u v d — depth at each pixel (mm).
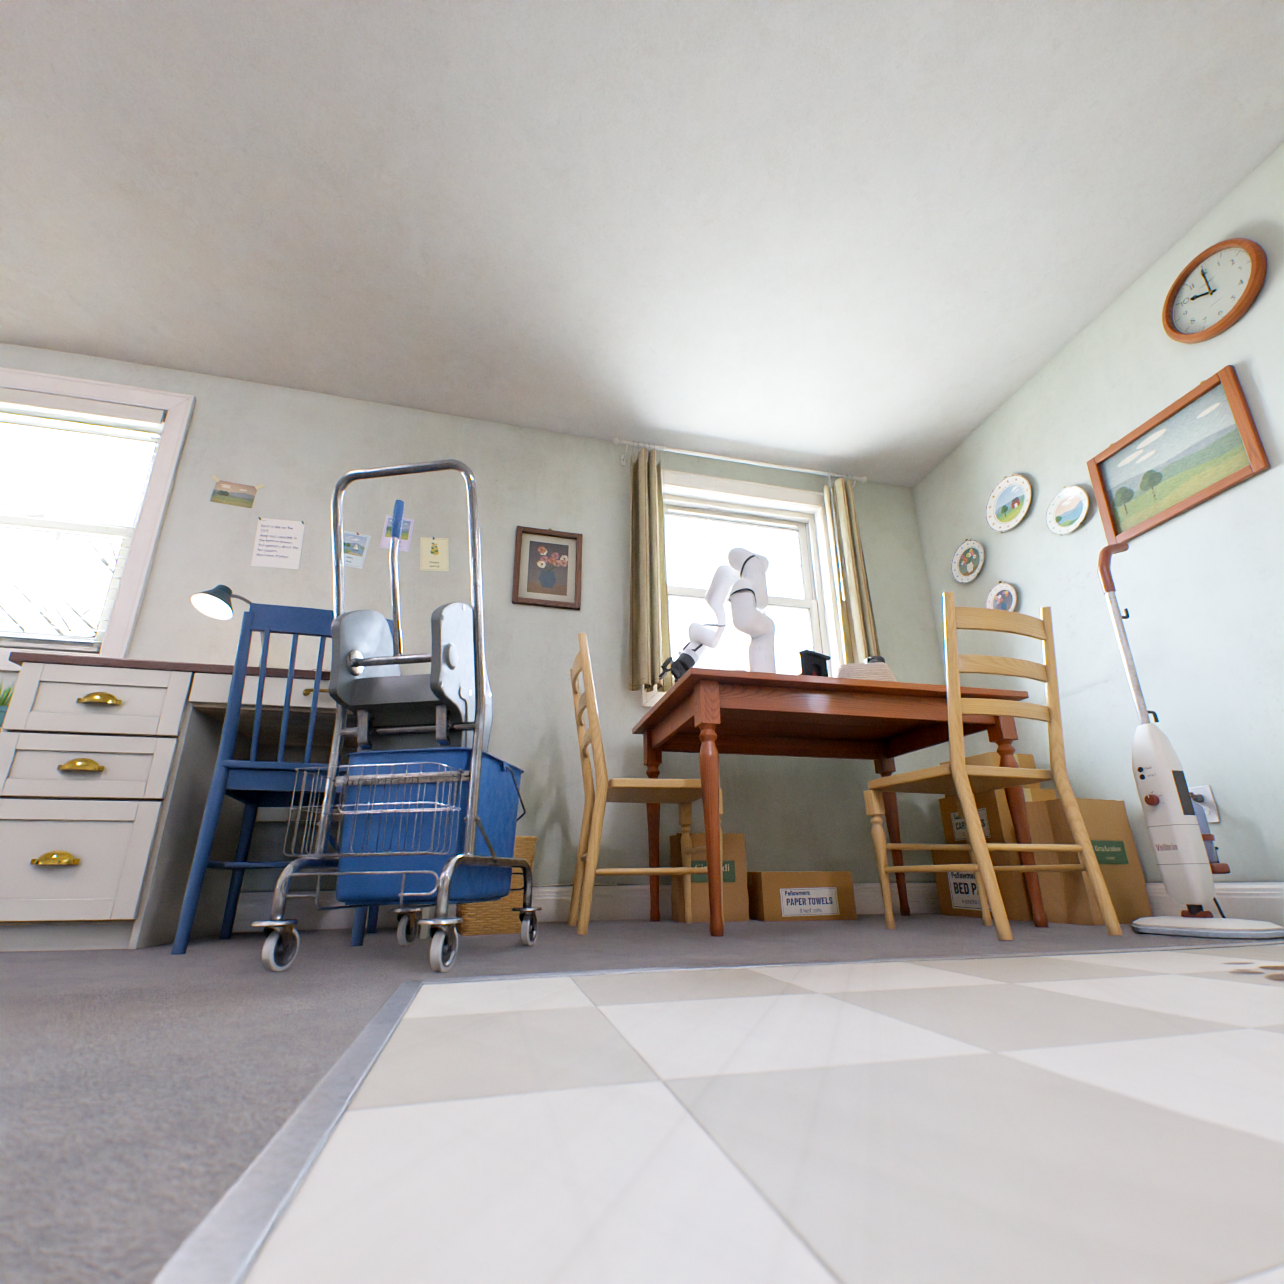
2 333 2453
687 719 1999
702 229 2090
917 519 3405
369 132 1816
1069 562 2476
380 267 2210
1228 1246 249
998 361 2637
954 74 1696
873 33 1612
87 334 2468
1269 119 1777
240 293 2304
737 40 1624
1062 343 2554
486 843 1247
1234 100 1736
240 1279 238
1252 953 1204
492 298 2327
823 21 1589
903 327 2468
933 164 1911
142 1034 648
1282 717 1775
